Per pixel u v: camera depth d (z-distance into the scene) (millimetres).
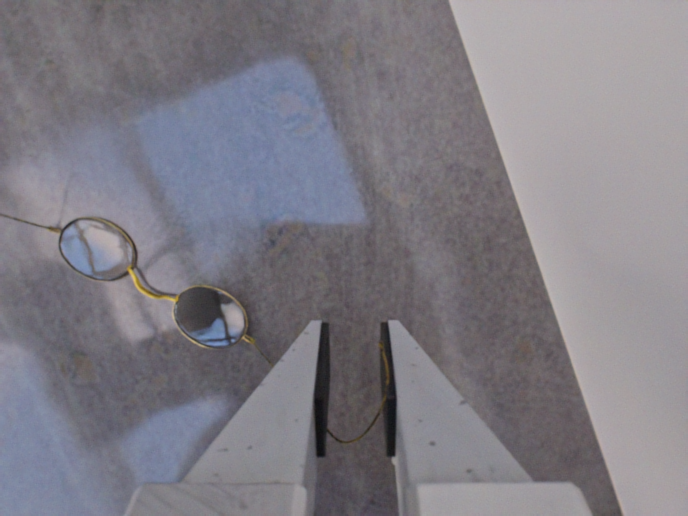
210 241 188
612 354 151
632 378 143
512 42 140
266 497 85
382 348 129
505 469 95
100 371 193
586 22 103
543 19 119
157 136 185
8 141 185
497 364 191
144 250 188
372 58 181
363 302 189
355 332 190
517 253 187
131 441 195
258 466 96
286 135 184
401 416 109
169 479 196
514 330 190
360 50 181
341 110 183
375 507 197
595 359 166
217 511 83
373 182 185
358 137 184
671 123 89
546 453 194
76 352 192
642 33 88
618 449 175
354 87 182
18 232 188
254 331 191
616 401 161
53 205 187
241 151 185
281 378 122
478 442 101
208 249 188
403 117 183
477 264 188
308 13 180
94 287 190
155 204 187
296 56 182
